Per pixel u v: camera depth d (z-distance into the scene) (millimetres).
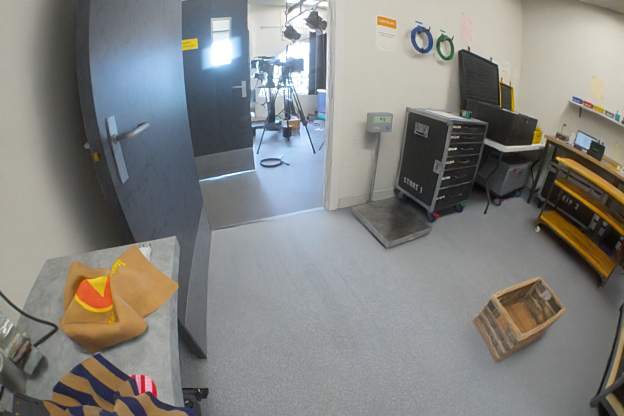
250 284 1377
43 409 81
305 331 1109
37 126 356
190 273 1040
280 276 1443
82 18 252
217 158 2632
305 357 980
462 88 1866
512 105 2295
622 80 762
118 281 290
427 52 1626
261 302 1264
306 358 976
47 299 272
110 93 434
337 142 1818
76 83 545
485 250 1583
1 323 101
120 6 372
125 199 528
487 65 1924
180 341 991
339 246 1696
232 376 869
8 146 239
